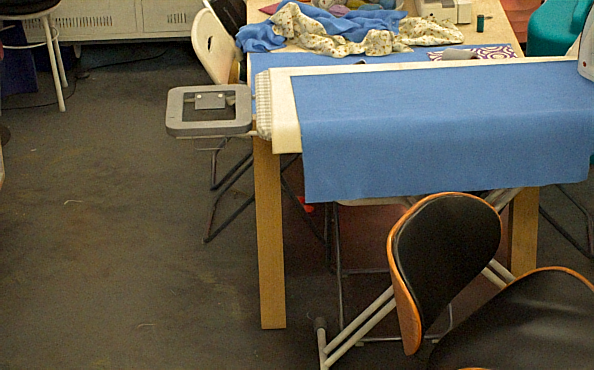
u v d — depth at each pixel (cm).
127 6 664.9
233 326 482.6
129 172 586.6
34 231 544.9
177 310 492.5
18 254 529.7
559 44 565.6
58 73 681.1
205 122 410.3
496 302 397.3
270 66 483.2
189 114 635.4
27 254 529.5
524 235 467.7
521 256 471.0
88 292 504.6
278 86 427.6
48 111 642.6
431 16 508.7
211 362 464.1
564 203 552.4
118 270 517.4
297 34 502.9
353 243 529.8
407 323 359.2
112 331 482.0
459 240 390.8
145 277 512.5
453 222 388.7
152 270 516.7
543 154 404.6
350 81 428.7
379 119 402.3
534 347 378.5
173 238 537.0
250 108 417.9
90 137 617.3
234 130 408.0
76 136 618.6
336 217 481.6
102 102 649.7
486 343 382.0
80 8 664.4
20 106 648.4
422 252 375.8
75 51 679.4
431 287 380.5
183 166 590.0
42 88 665.8
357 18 502.8
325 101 416.4
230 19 536.5
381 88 423.5
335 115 407.5
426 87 423.2
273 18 505.8
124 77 674.5
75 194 570.8
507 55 484.6
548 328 385.6
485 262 398.5
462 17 510.5
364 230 538.2
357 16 506.3
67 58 680.0
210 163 591.8
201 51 494.0
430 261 379.5
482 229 393.8
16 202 566.2
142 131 621.1
